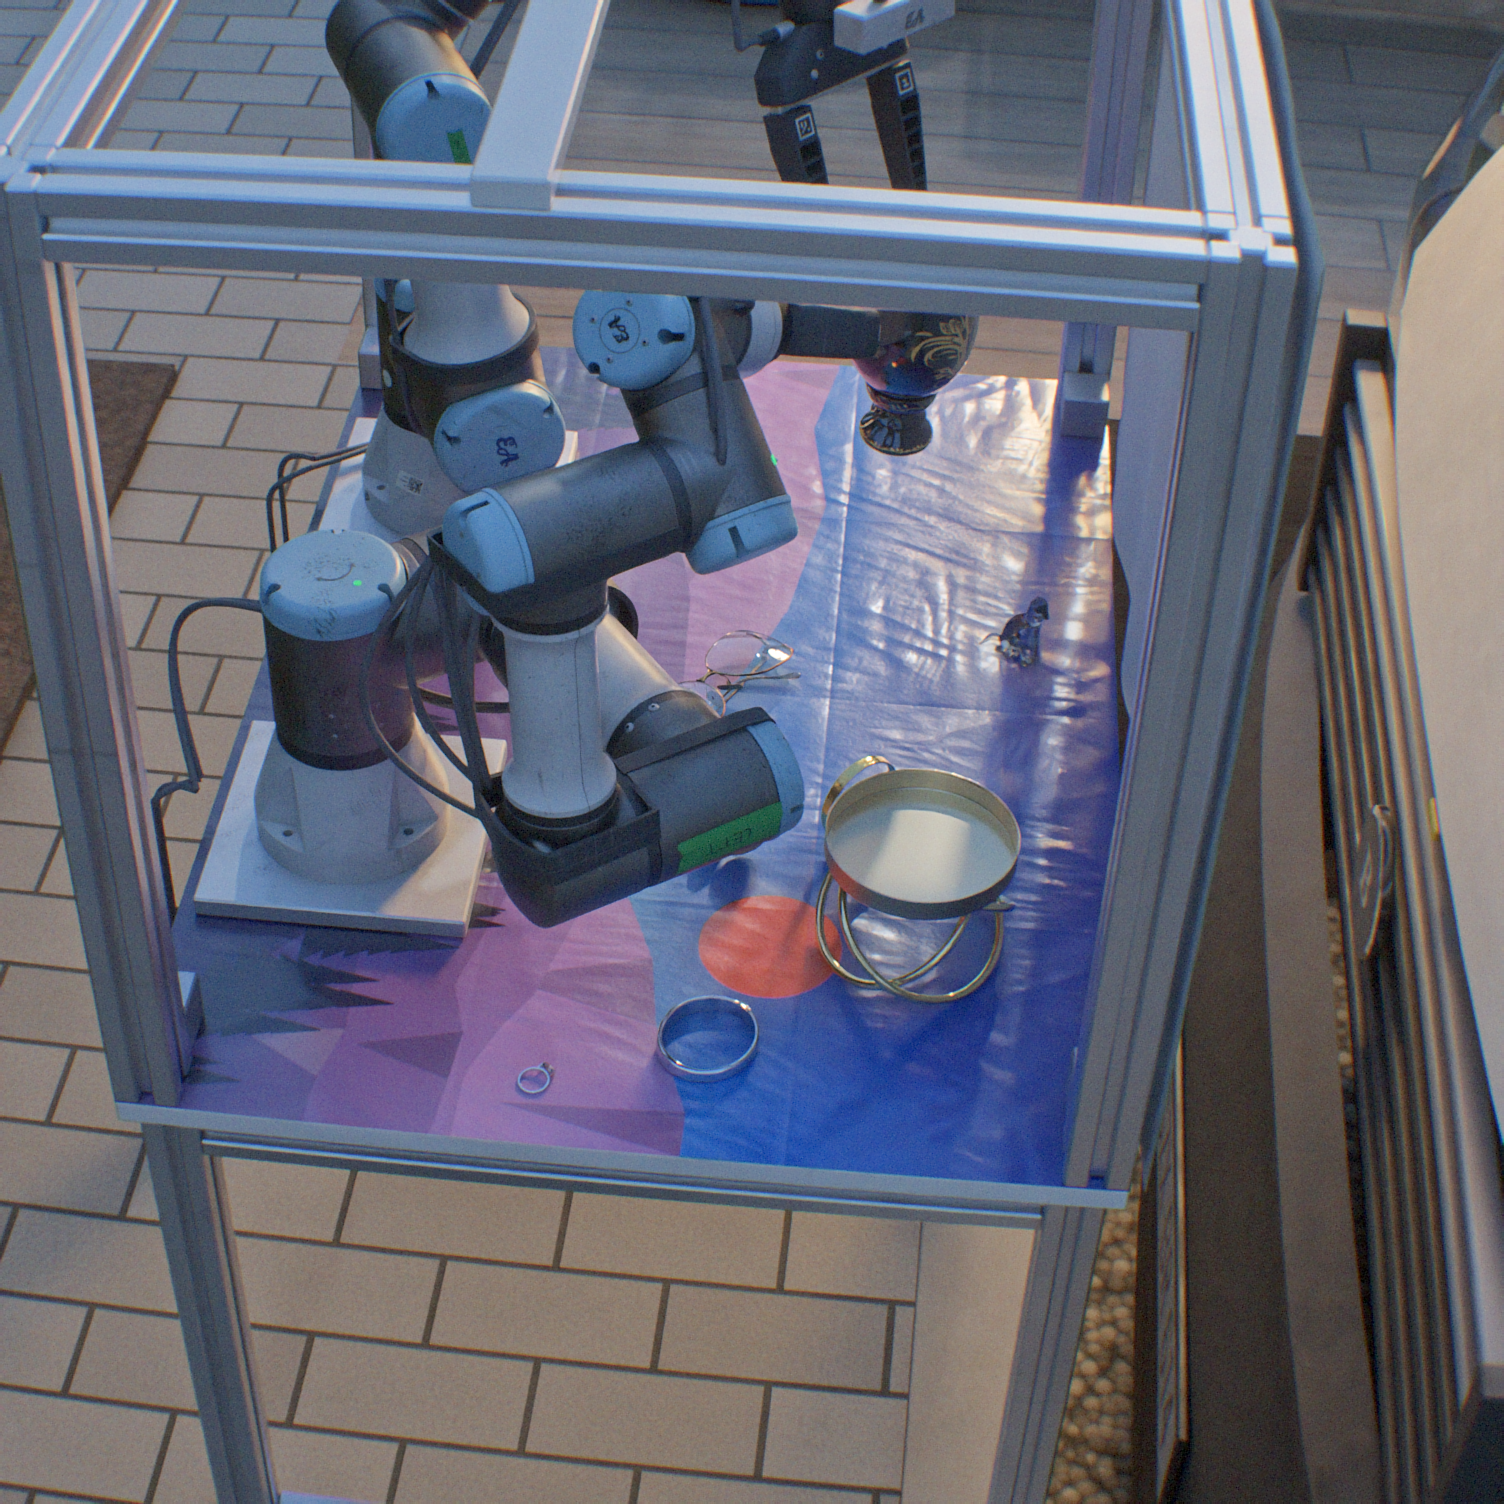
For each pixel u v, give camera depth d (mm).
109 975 1535
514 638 1411
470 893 1726
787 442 2138
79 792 1445
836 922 1727
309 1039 1648
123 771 1436
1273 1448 2008
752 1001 1674
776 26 1681
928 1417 2256
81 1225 2412
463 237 1208
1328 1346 1965
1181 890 1398
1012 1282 2367
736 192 1199
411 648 1470
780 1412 2261
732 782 1530
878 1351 2310
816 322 1539
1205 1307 2191
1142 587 1831
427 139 1678
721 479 1408
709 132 3984
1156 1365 2424
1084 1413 3193
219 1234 1705
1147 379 1914
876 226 1176
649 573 2007
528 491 1377
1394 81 4152
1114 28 1959
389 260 1210
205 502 3266
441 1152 1600
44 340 1258
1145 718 1328
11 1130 2498
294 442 3363
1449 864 1861
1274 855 2391
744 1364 2300
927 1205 1600
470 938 1716
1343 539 2486
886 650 1938
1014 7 4326
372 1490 2198
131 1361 2296
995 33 4251
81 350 1302
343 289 3642
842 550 2029
